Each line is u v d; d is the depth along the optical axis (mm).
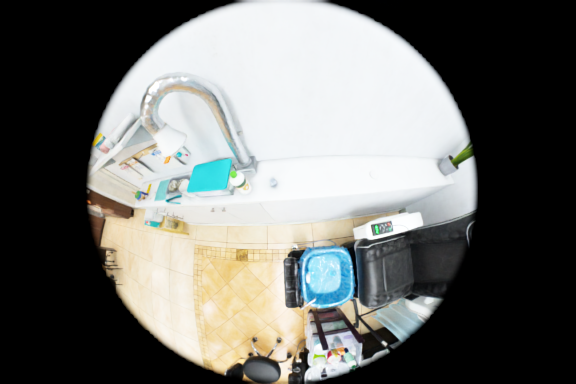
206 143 573
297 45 223
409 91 280
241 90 354
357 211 1076
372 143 601
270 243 1364
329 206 834
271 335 879
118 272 1149
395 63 207
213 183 576
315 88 357
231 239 1417
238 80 318
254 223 1351
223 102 348
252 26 166
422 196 819
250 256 1315
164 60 179
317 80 328
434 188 633
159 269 1251
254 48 227
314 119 488
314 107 433
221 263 1294
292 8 123
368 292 602
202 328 895
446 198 617
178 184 705
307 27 172
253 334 888
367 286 627
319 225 1395
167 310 963
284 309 1024
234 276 1223
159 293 1076
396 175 615
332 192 616
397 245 682
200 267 1277
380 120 451
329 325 692
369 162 671
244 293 1129
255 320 975
